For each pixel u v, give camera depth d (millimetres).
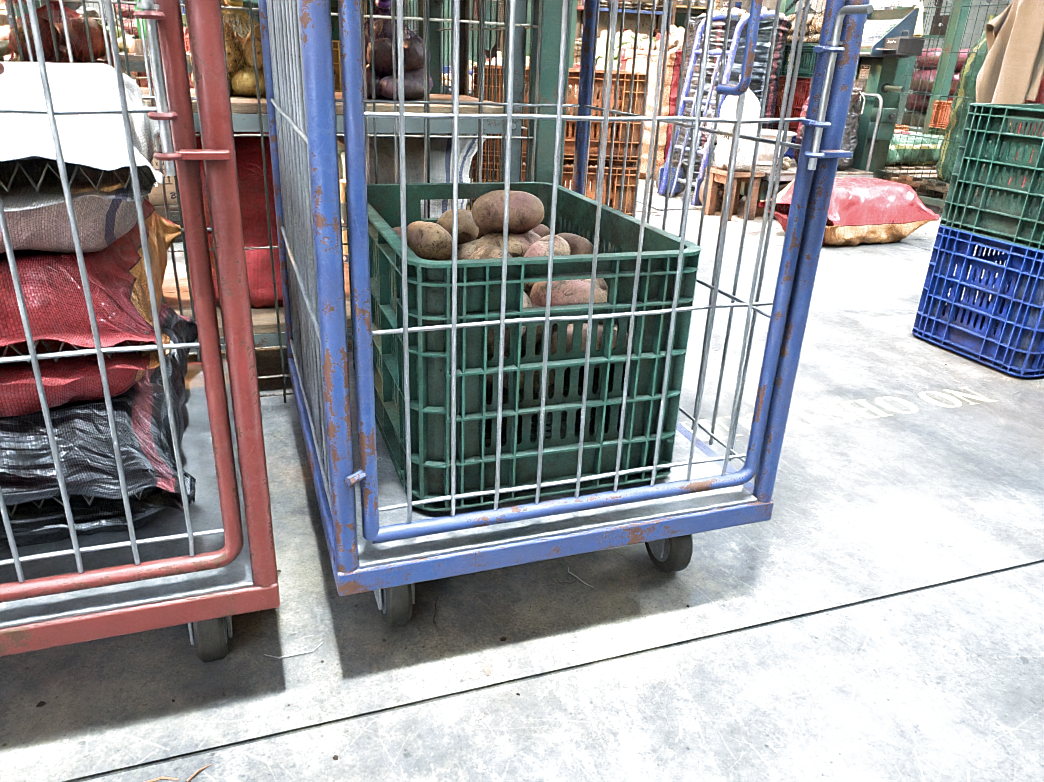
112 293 774
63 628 763
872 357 2021
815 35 4209
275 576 824
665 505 991
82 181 1091
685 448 1137
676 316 941
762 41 4007
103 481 811
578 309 892
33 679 908
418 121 1525
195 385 1272
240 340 710
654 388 972
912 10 3610
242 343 712
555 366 912
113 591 796
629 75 2657
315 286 902
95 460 813
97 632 776
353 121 673
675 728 880
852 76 812
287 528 1209
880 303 2482
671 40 4468
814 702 924
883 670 977
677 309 871
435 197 1296
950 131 4028
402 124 693
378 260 992
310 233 876
